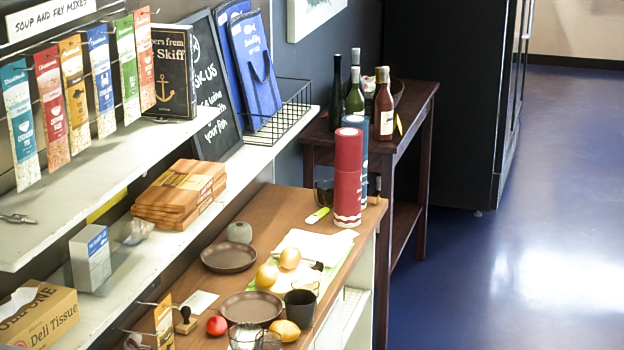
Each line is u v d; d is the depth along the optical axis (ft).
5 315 5.454
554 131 21.088
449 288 14.221
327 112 12.661
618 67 25.857
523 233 16.038
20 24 5.609
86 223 6.882
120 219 7.346
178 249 6.868
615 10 25.309
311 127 12.067
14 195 5.808
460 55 15.517
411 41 15.719
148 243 6.932
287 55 11.099
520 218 16.627
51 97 5.584
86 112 6.068
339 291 8.575
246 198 10.275
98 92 6.161
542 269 14.779
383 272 12.109
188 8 8.192
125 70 6.422
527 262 15.011
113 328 6.022
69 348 5.582
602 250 15.393
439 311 13.572
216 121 8.440
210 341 7.621
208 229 9.286
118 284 6.334
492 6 15.021
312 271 8.561
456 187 16.466
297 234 9.454
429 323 13.257
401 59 15.904
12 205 5.660
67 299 5.712
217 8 8.735
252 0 9.714
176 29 6.914
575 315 13.429
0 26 5.605
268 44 10.369
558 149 19.973
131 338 7.406
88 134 6.142
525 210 16.956
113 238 7.019
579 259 15.094
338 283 8.537
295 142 11.847
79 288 6.221
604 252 15.323
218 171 7.744
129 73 6.470
